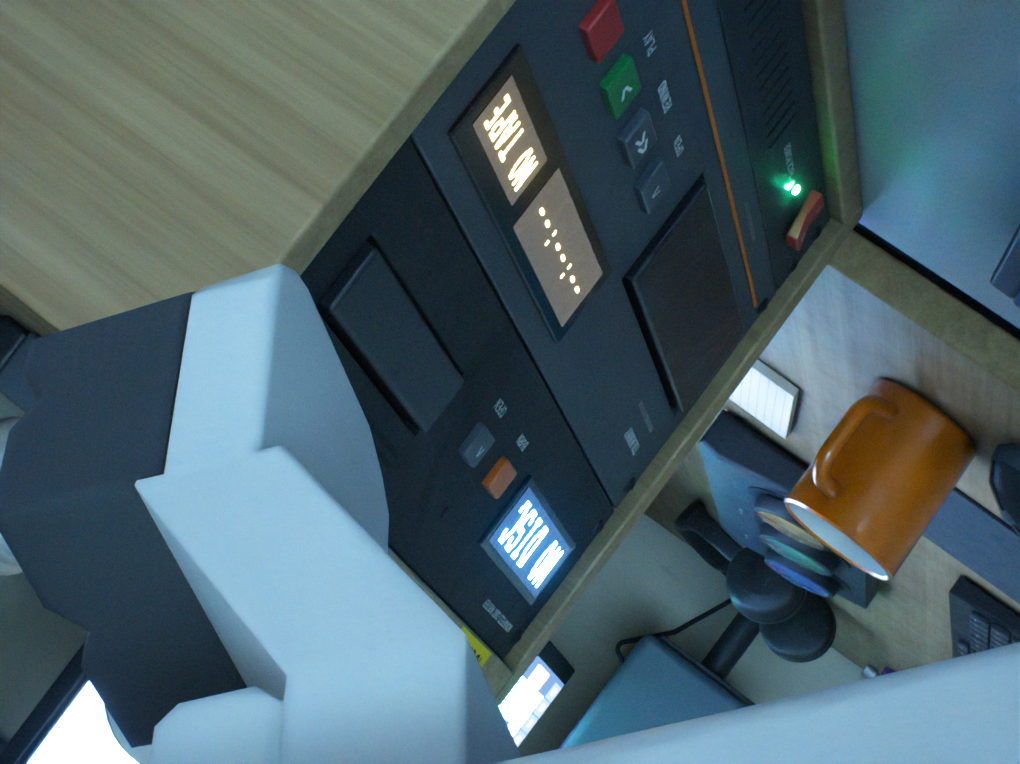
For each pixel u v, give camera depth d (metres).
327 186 0.656
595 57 0.770
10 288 0.665
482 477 0.936
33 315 0.700
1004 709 0.074
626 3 0.774
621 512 1.134
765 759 0.076
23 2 0.691
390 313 0.750
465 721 0.092
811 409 1.645
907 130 1.024
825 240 1.155
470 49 0.674
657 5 0.798
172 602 0.118
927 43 0.921
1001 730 0.073
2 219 0.671
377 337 0.752
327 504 0.106
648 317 0.984
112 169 0.670
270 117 0.665
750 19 0.885
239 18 0.676
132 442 0.115
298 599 0.101
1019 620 1.760
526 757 0.081
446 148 0.722
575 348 0.940
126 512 0.114
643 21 0.796
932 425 1.396
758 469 1.820
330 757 0.093
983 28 0.870
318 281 0.700
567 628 2.749
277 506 0.107
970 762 0.072
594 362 0.971
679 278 0.988
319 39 0.670
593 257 0.887
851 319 1.364
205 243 0.658
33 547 0.116
